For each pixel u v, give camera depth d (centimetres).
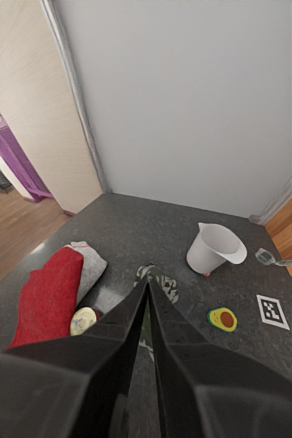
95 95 41.6
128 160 58.4
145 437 13.6
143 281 7.0
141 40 26.2
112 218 58.1
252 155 36.8
